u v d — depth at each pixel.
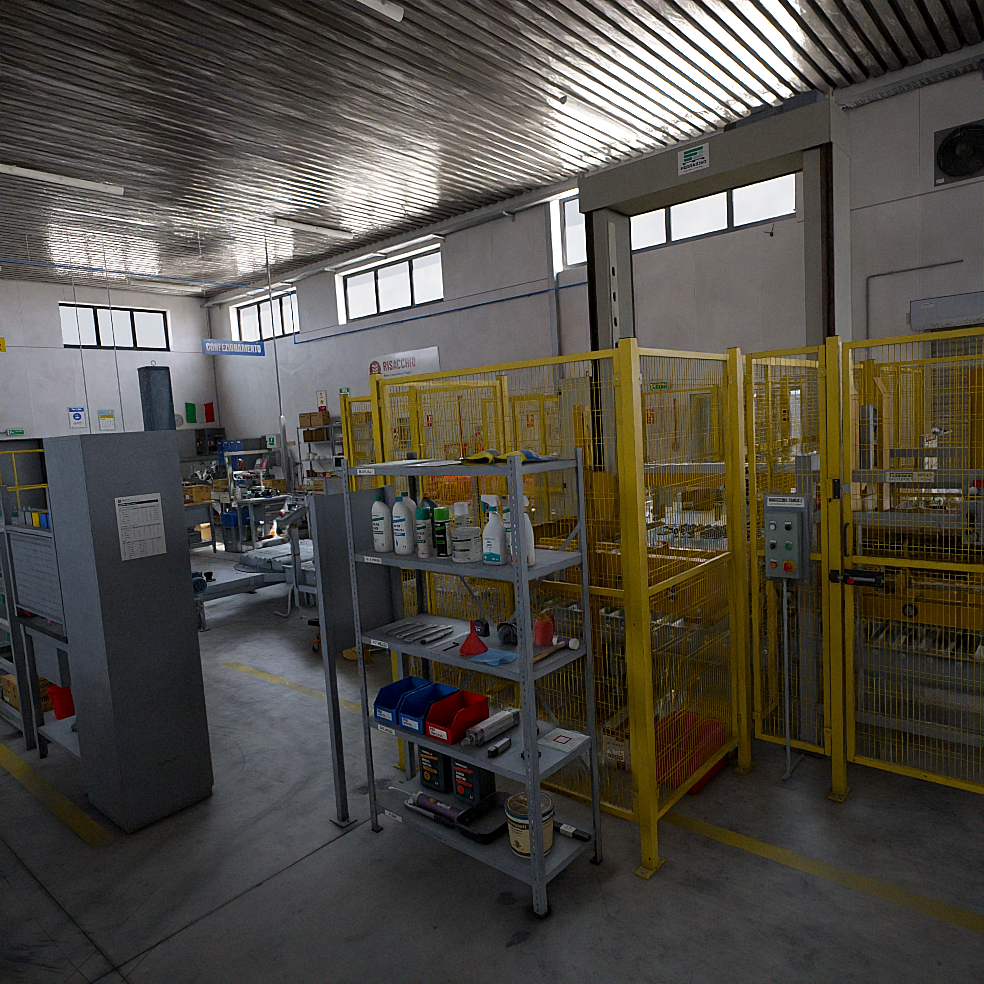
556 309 10.830
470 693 3.111
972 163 7.322
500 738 2.918
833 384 3.114
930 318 7.471
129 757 3.359
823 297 4.971
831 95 4.774
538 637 2.852
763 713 3.764
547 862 2.724
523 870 2.685
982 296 7.158
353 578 3.133
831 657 3.254
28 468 15.048
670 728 3.806
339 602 3.347
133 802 3.377
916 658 3.691
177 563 3.515
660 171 5.585
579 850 2.811
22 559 4.008
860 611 3.566
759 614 3.486
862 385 5.167
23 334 14.708
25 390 14.754
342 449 14.691
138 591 3.376
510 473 2.471
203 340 11.120
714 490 7.519
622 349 2.654
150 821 3.443
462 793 3.185
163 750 3.480
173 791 3.522
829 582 3.222
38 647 4.120
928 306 7.470
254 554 8.069
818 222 4.937
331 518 3.304
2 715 4.854
